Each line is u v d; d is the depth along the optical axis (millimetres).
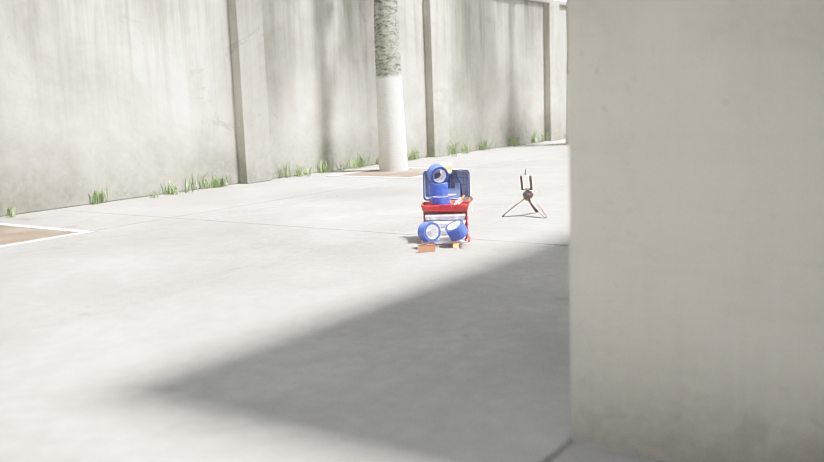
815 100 1789
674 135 1960
